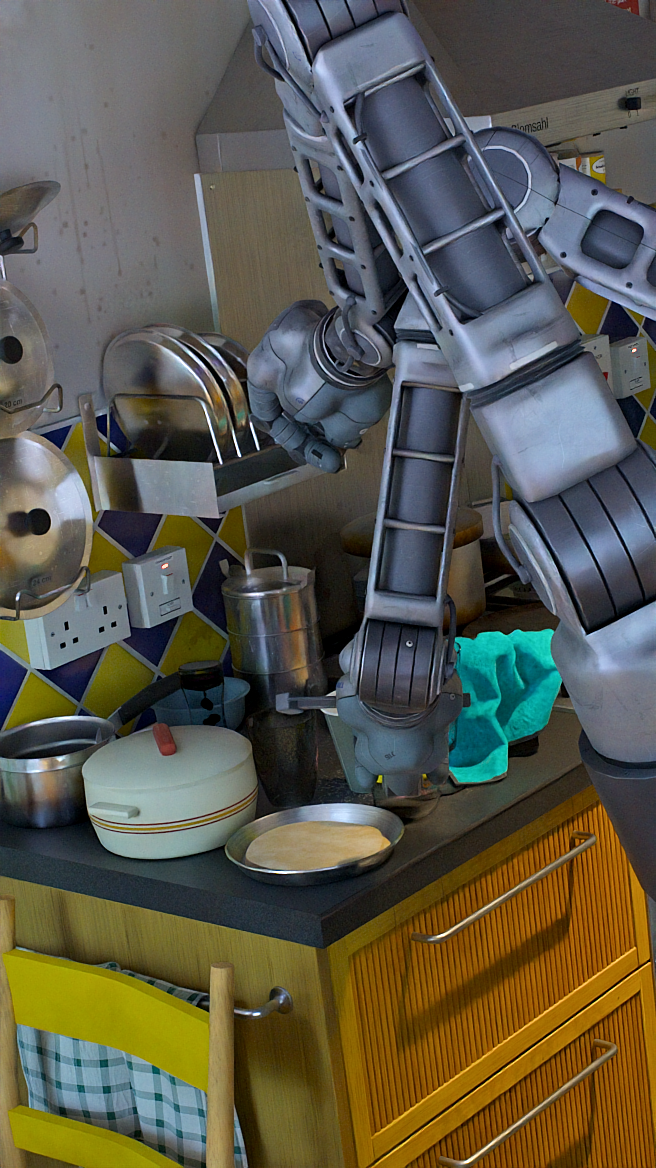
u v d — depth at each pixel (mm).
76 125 2930
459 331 1823
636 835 1935
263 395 2444
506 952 2725
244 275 3173
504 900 2642
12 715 2909
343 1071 2507
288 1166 2573
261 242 3194
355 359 2291
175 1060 2445
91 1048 2651
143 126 3020
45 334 2873
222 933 2536
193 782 2607
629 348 3860
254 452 2910
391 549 2151
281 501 3266
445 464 2152
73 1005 2560
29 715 2931
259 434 2981
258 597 3055
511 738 2821
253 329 3195
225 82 3103
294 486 3285
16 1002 2619
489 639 2795
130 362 2907
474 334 1819
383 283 2182
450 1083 2654
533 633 2820
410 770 2302
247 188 3164
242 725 3071
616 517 1817
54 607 2889
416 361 2137
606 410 1824
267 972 2507
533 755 2821
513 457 1826
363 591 2986
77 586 2917
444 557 2132
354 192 2049
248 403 2967
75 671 2987
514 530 1861
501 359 1815
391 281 2186
